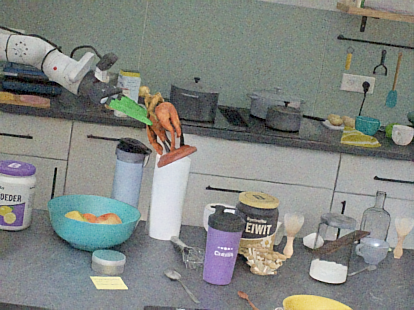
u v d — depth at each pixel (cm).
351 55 501.4
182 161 283.0
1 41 253.4
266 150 453.3
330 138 468.5
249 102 508.2
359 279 279.7
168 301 242.7
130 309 234.4
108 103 246.3
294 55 505.1
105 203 282.7
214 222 254.2
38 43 253.4
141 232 290.0
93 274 252.3
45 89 458.6
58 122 437.8
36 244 266.9
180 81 464.2
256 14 497.4
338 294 265.6
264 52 502.7
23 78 451.2
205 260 258.9
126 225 263.7
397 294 272.6
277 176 457.1
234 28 497.7
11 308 222.4
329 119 501.0
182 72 499.9
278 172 456.7
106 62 246.9
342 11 503.4
